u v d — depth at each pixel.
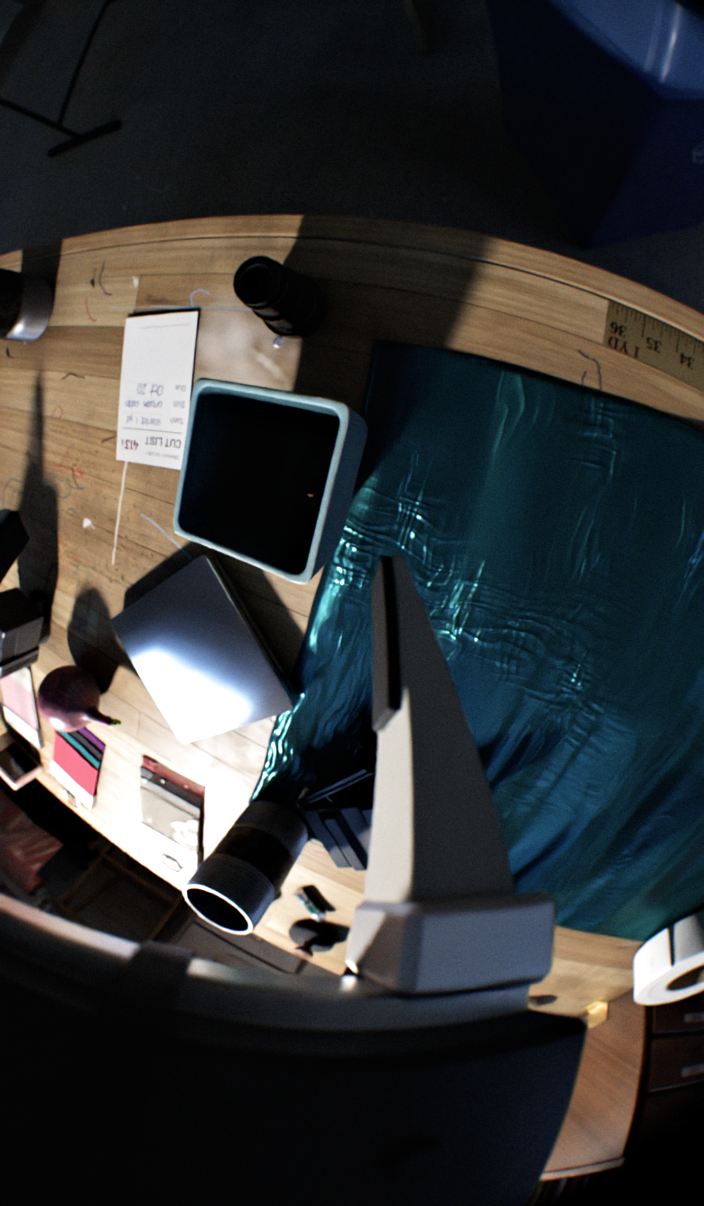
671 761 0.177
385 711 0.059
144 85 1.080
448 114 0.689
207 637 0.337
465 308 0.204
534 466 0.207
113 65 1.101
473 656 0.250
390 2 0.546
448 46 0.565
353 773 0.289
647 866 0.186
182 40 0.929
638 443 0.168
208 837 0.438
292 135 0.930
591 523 0.194
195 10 0.838
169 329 0.306
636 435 0.168
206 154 1.080
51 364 0.384
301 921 0.397
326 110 0.849
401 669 0.061
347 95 0.798
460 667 0.256
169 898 1.328
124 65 1.079
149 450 0.343
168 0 0.851
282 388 0.276
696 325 0.126
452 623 0.254
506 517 0.222
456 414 0.223
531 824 0.244
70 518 0.416
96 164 1.297
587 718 0.213
